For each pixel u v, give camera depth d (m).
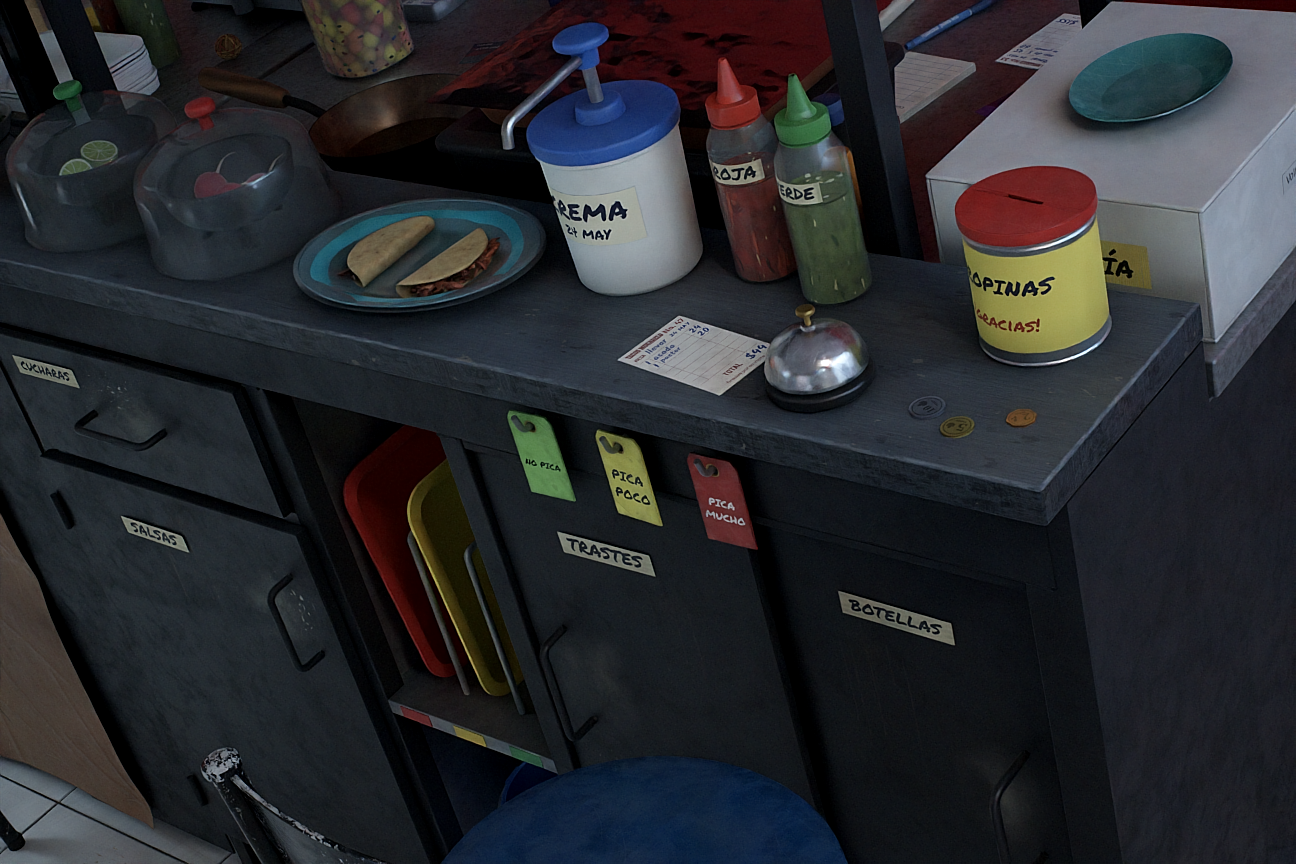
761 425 1.617
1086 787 1.680
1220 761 1.922
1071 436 1.511
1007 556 1.575
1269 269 1.736
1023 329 1.577
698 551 1.828
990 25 2.281
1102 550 1.565
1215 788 1.925
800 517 1.698
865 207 1.791
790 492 1.687
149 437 2.280
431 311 1.894
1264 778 2.020
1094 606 1.652
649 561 1.879
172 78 2.729
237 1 2.825
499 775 2.533
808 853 1.634
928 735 1.812
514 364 1.781
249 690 2.487
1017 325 1.577
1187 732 1.848
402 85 2.418
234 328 2.004
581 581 1.967
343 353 1.913
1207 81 1.768
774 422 1.616
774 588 1.825
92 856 2.981
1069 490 1.504
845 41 1.698
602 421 1.733
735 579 1.818
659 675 1.978
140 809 2.957
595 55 1.758
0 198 2.352
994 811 1.719
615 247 1.802
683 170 1.807
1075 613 1.566
